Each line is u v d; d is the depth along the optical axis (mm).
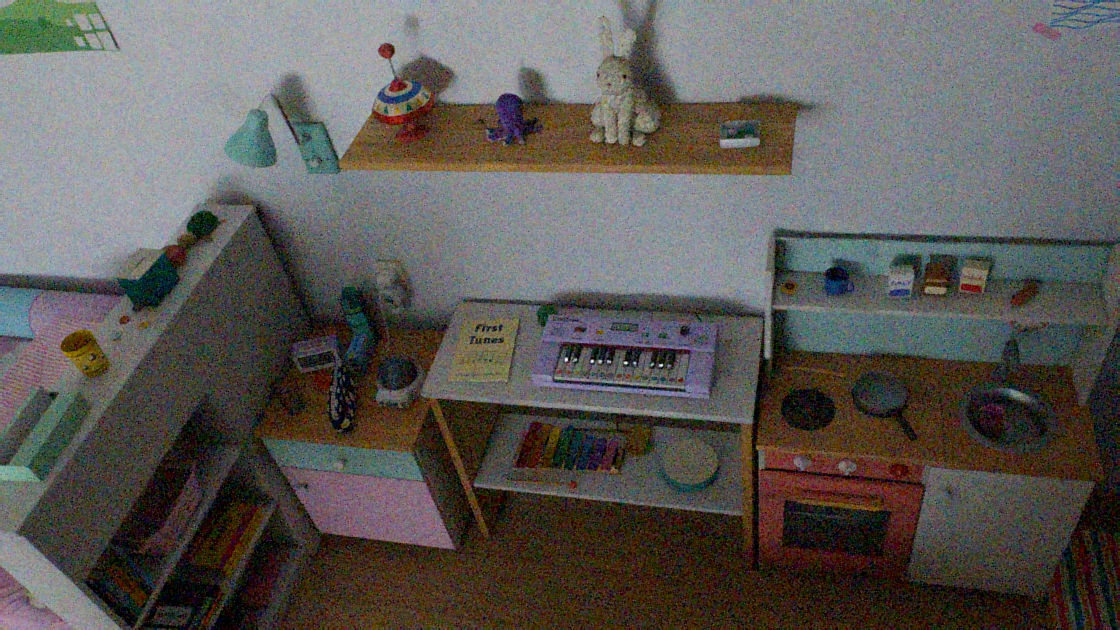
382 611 2544
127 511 1930
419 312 2502
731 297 2199
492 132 1856
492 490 2656
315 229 2353
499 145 1827
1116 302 1786
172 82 2102
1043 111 1683
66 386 1910
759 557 2391
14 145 2378
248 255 2294
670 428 2529
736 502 2328
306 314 2621
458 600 2533
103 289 2755
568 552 2590
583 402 2087
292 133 2041
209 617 2231
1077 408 1995
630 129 1748
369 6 1841
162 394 2015
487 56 1864
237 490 2489
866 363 2173
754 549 2496
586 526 2642
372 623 2522
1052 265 1887
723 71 1770
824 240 1972
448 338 2305
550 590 2513
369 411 2330
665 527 2601
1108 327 1826
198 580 2327
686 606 2420
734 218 2024
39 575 1806
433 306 2470
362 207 2258
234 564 2334
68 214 2534
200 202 2377
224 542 2345
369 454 2294
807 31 1673
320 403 2376
